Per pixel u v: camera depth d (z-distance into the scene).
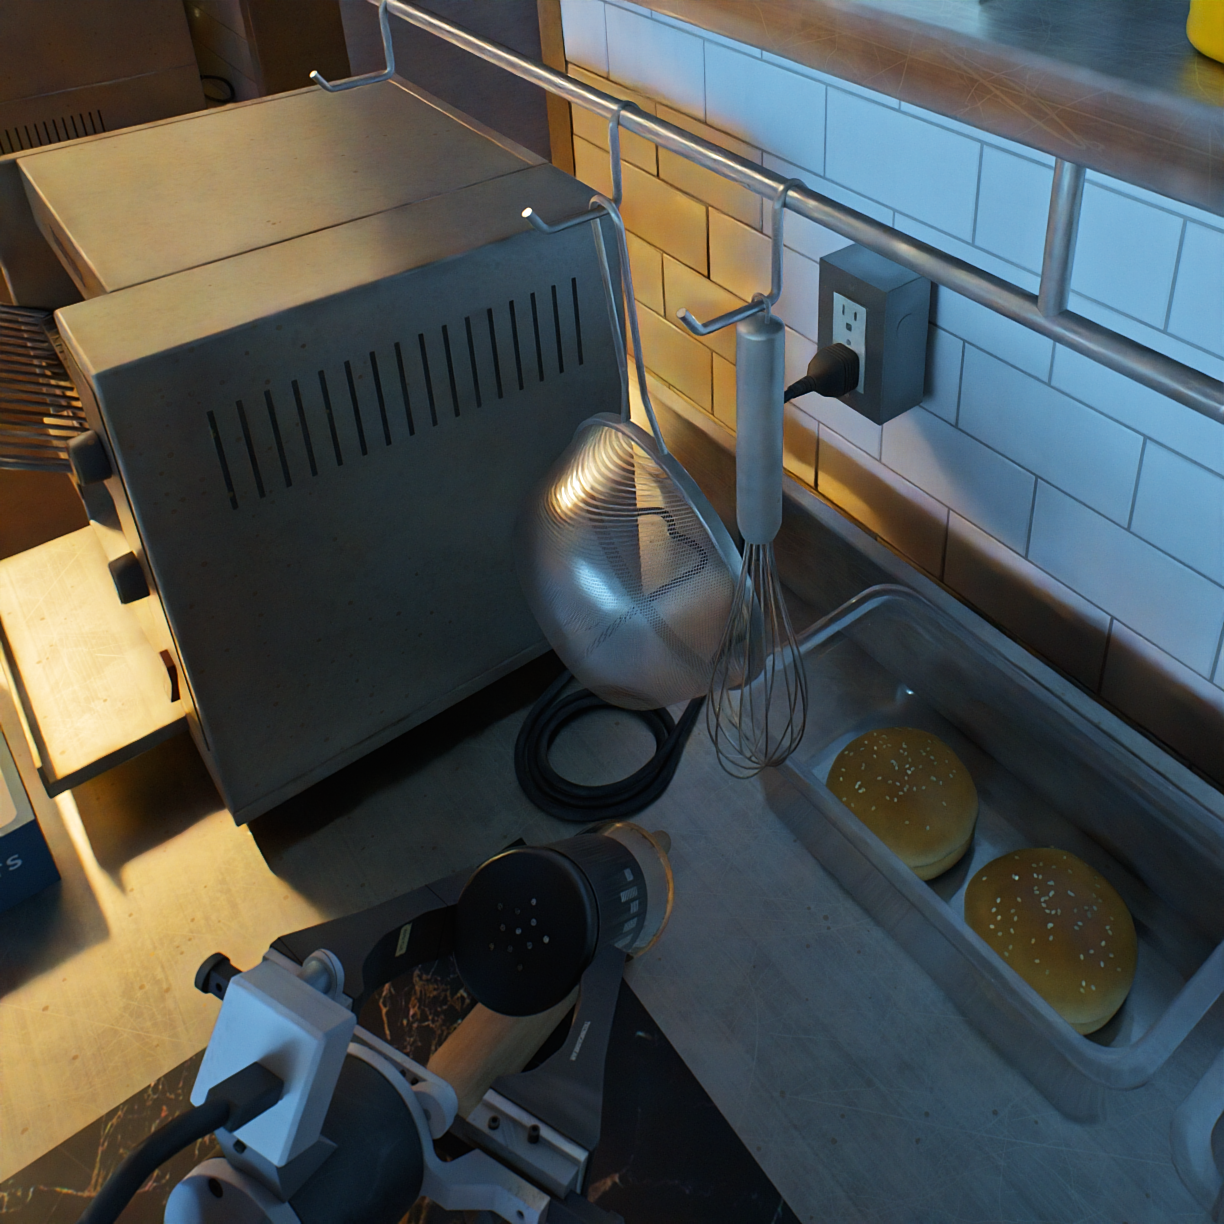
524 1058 0.645
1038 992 0.663
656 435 0.626
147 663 0.865
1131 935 0.690
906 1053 0.669
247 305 0.671
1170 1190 0.609
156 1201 0.606
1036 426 0.830
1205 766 0.803
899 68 0.393
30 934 0.734
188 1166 0.620
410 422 0.747
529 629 0.886
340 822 0.803
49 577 0.945
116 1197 0.274
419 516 0.779
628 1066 0.662
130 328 0.649
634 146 1.141
